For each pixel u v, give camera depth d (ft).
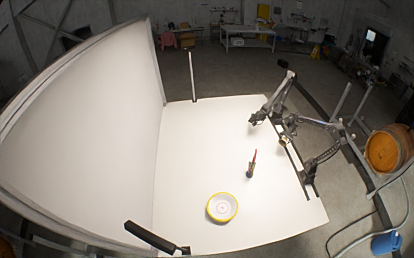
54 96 1.046
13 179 0.532
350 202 5.310
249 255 4.534
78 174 1.338
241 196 3.725
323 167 6.753
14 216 4.152
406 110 7.291
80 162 1.405
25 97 0.640
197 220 3.352
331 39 20.812
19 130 0.641
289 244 4.631
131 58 3.084
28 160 0.711
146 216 3.045
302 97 10.853
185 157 4.571
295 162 4.303
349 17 16.680
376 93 12.406
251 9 17.381
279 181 3.935
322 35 21.232
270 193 3.726
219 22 19.100
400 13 10.845
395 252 3.013
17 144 0.614
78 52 1.246
